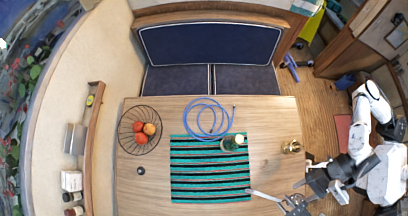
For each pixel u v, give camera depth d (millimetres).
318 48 1910
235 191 614
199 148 692
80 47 423
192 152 686
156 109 770
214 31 855
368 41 715
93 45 509
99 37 540
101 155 603
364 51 878
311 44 1934
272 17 847
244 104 772
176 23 793
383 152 224
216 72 1133
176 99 788
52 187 249
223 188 622
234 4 810
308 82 1643
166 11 863
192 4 817
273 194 601
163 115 758
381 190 174
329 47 1289
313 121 1452
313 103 1534
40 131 247
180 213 581
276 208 571
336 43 1141
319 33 2050
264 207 579
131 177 641
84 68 477
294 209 296
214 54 1052
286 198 350
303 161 650
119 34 721
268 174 640
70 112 408
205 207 592
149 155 684
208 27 826
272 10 814
